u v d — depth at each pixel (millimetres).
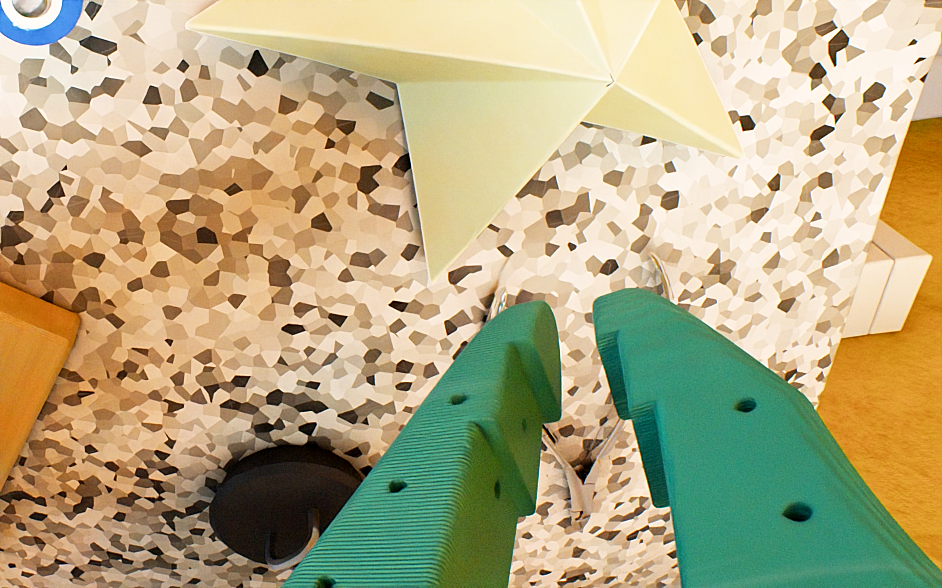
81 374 217
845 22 135
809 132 150
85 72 171
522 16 115
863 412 288
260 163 177
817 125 149
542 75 114
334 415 214
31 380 202
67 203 189
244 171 178
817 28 137
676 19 137
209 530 247
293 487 215
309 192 179
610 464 213
